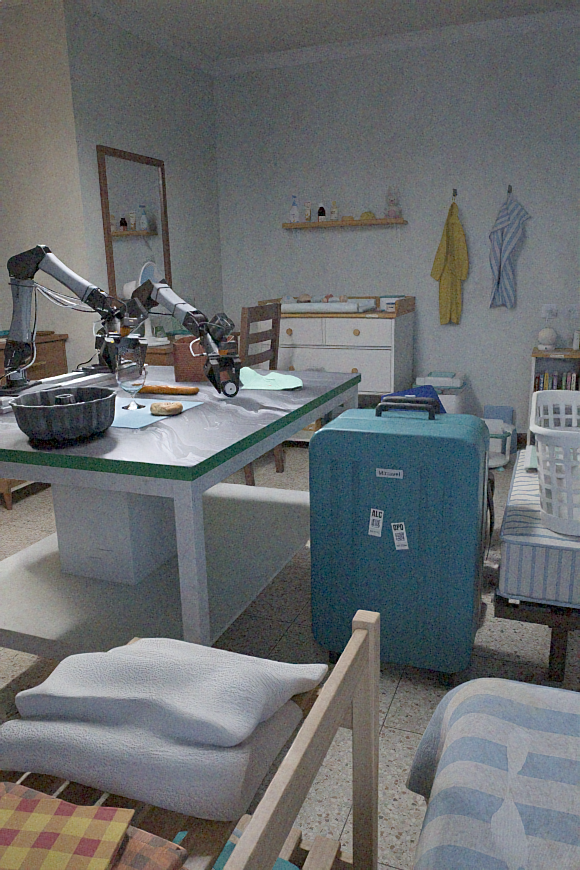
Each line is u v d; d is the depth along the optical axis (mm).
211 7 3492
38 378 3401
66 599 1911
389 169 4216
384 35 3983
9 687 1905
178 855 696
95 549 2007
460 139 4029
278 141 4425
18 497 3519
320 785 1518
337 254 4463
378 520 1790
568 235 3944
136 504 1964
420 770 1171
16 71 3307
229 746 830
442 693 1832
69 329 3562
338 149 4299
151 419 1857
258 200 4569
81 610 1847
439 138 4069
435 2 3498
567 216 3922
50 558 2188
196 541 1475
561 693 1033
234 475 3804
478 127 3979
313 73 4243
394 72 4072
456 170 4078
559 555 1627
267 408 1976
